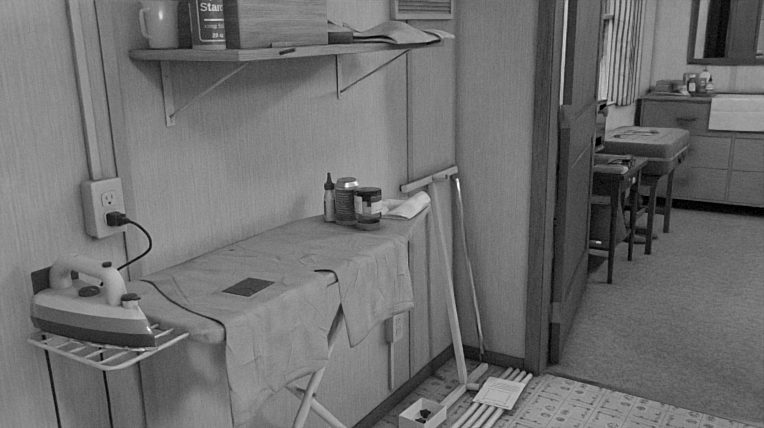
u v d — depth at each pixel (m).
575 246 3.236
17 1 1.271
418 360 2.800
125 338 1.200
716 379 2.835
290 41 1.544
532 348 2.853
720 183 5.143
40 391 1.405
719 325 3.331
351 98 2.182
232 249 1.693
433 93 2.630
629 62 4.731
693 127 5.151
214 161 1.723
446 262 2.684
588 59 3.087
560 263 2.848
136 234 1.545
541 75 2.572
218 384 1.835
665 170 4.149
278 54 1.409
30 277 1.356
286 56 1.431
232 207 1.796
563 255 2.835
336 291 2.245
